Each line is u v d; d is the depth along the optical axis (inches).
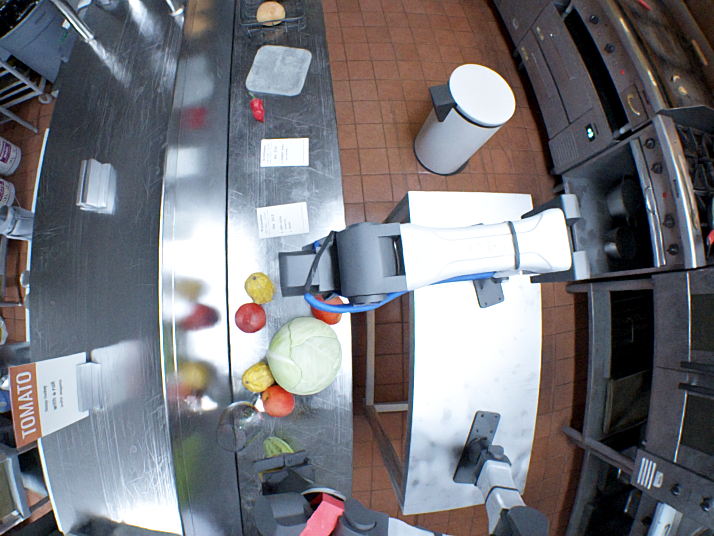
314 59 32.38
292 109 31.73
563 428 53.14
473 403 25.33
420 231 11.39
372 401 55.21
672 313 27.42
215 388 24.50
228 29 32.04
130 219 17.82
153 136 18.44
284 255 15.15
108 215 18.04
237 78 32.98
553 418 54.61
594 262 51.99
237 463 27.54
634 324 45.50
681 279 26.03
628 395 43.32
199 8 22.44
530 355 25.24
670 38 27.55
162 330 16.81
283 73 32.48
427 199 28.31
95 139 18.98
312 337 23.37
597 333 47.88
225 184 30.96
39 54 56.63
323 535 11.97
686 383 22.02
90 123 19.25
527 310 25.88
